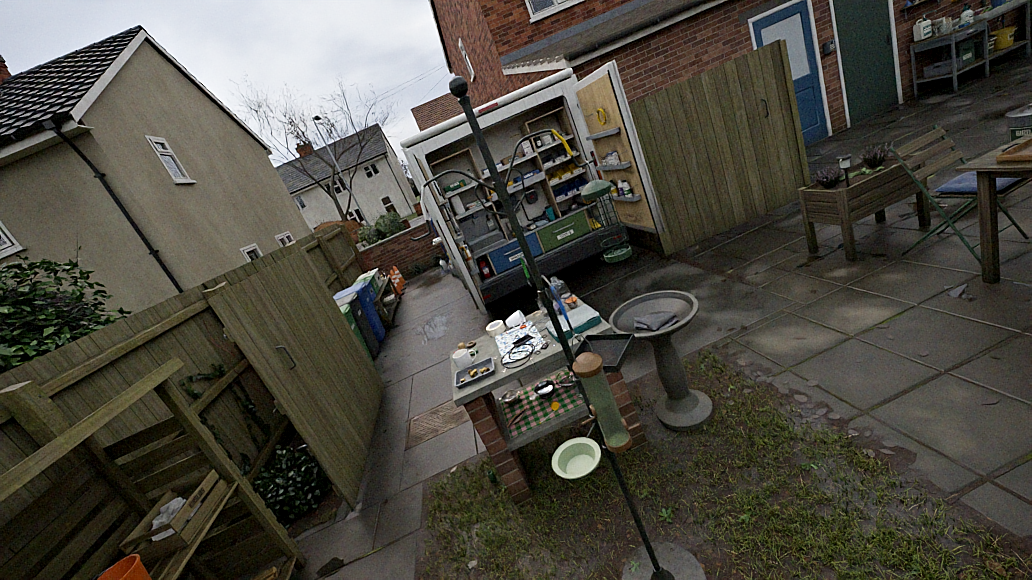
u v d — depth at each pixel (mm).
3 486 1298
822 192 3113
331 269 7503
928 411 1854
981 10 6131
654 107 4047
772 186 4374
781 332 2721
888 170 2986
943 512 1497
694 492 1939
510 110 4192
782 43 3965
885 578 1380
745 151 4244
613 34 5289
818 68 6047
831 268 3153
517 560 1994
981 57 5942
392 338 5887
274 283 3033
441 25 13184
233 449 3370
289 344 2859
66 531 1923
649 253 4918
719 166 4266
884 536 1499
